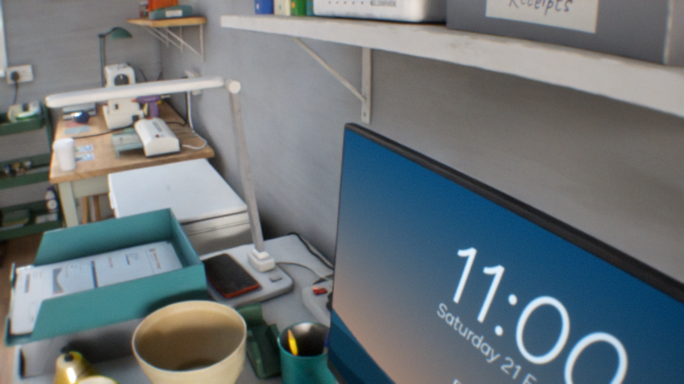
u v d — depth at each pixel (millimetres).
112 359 719
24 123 2142
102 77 2514
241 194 1646
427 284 394
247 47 1351
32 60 2389
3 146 2440
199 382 580
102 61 2593
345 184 509
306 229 1186
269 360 722
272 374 697
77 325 673
